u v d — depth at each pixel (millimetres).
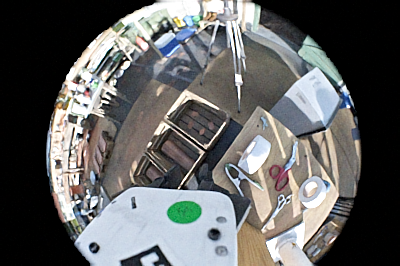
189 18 1107
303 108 552
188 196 71
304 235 262
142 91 1462
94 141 1790
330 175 833
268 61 1048
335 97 367
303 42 593
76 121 1509
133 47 1330
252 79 1110
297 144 297
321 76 395
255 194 328
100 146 1458
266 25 987
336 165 800
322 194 181
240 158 341
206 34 1262
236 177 343
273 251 282
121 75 1636
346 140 717
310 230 256
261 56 1067
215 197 69
